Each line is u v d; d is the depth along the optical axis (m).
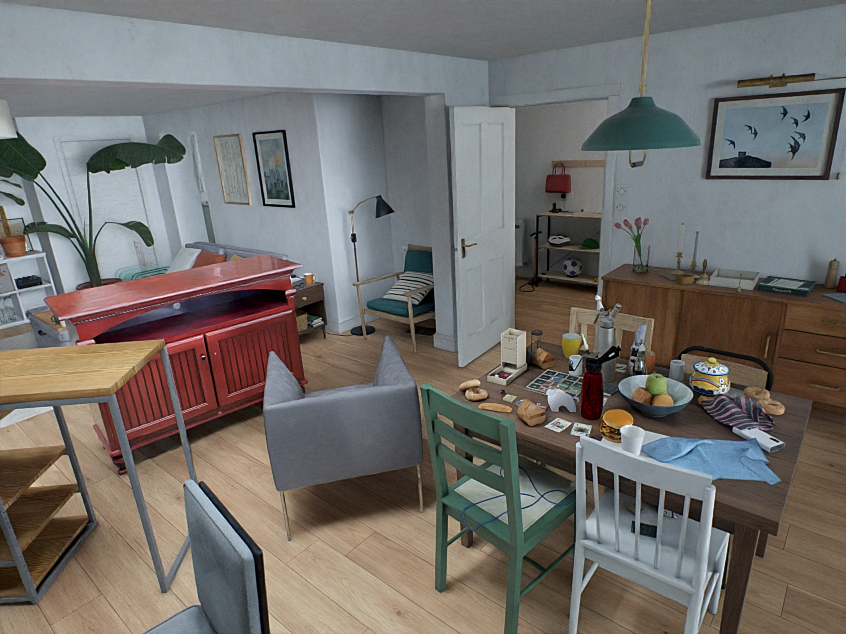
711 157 3.407
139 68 2.320
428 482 2.867
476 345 4.378
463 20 2.709
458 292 4.051
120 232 6.667
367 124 5.020
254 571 1.230
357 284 4.767
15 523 2.340
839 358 2.913
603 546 1.758
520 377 2.366
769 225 3.328
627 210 3.875
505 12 2.584
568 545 2.374
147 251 6.959
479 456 1.749
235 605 1.283
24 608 2.204
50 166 5.983
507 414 2.061
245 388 3.485
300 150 4.814
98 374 2.047
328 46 3.059
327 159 4.728
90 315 2.783
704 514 1.448
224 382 3.369
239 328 3.362
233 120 5.365
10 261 5.884
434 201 4.263
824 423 3.194
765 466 1.647
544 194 6.315
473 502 2.005
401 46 3.361
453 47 3.514
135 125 6.589
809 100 3.022
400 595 2.165
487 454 1.721
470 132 3.853
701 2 2.606
